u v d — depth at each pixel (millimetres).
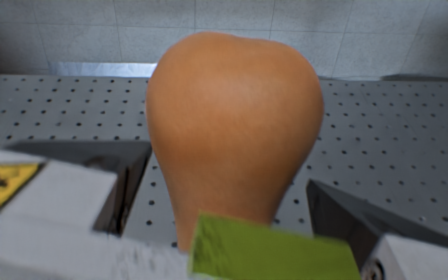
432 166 452
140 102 515
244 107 113
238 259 59
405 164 449
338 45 1555
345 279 60
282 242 65
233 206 129
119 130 468
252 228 66
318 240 67
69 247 66
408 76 1673
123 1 1394
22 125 465
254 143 116
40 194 77
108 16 1429
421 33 1538
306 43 1543
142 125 478
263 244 63
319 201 143
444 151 471
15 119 473
